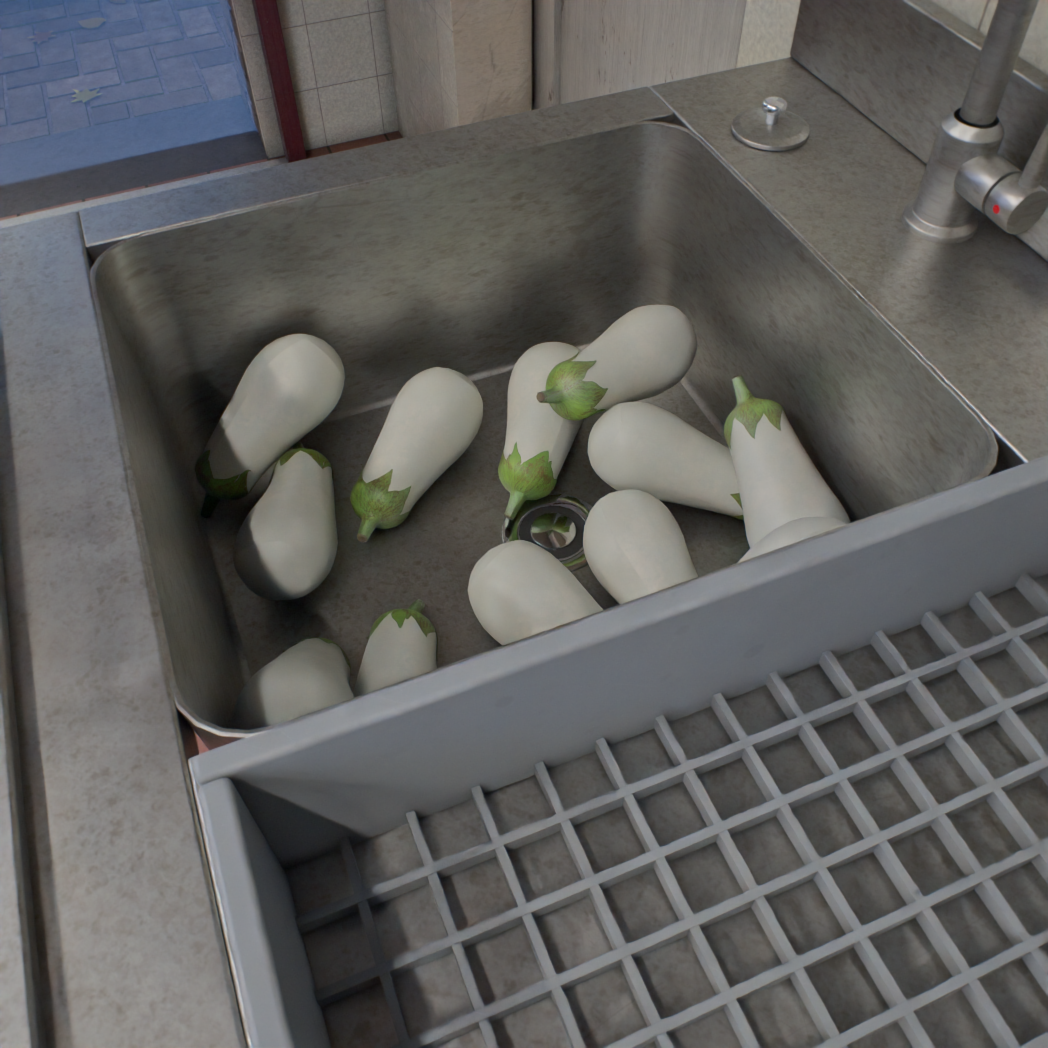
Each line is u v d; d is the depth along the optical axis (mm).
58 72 2695
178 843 420
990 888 391
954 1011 374
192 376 810
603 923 389
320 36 2216
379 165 764
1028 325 634
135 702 464
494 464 859
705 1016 369
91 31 2861
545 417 810
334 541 741
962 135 640
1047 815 424
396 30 2188
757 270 761
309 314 813
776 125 782
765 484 721
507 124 802
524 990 368
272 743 341
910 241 694
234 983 385
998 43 598
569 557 793
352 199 755
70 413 590
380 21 2243
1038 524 450
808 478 717
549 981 370
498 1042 370
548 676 373
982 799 421
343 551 799
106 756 446
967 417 590
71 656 481
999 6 587
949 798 430
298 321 814
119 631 490
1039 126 647
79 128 2496
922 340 625
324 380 783
